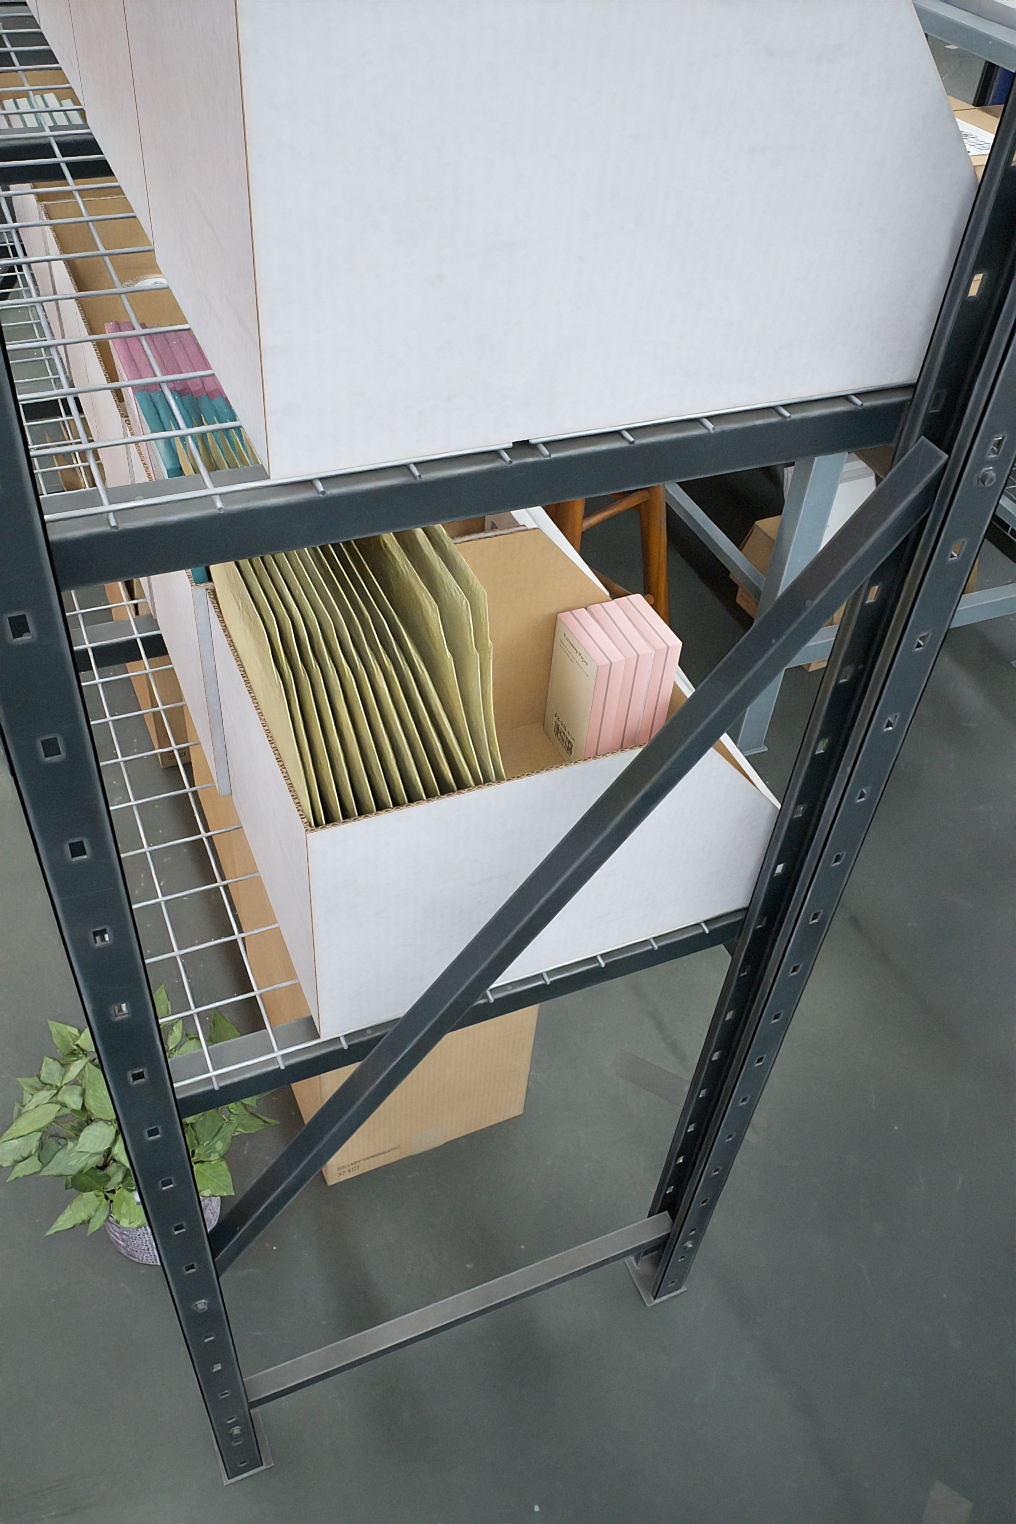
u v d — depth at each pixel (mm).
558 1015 1921
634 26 561
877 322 740
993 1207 1736
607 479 728
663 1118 1803
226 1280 1588
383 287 598
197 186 647
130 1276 1583
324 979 962
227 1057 1008
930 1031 1947
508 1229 1665
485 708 874
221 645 1021
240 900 1811
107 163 1047
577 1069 1853
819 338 730
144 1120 856
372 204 569
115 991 750
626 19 558
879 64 624
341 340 608
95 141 1032
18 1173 1449
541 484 710
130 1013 771
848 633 888
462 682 865
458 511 699
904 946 2068
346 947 946
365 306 601
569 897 914
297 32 507
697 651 2608
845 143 647
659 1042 1898
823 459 1935
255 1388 1337
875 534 779
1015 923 2122
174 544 639
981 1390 1552
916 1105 1848
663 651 1174
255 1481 1422
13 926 1970
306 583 800
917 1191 1746
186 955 1954
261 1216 1054
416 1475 1439
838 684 942
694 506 2521
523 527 1133
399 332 618
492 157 576
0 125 1981
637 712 1216
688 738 845
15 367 3298
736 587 2787
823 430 772
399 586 883
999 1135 1820
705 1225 1484
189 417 1030
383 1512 1408
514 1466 1453
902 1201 1733
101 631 1391
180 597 1125
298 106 527
